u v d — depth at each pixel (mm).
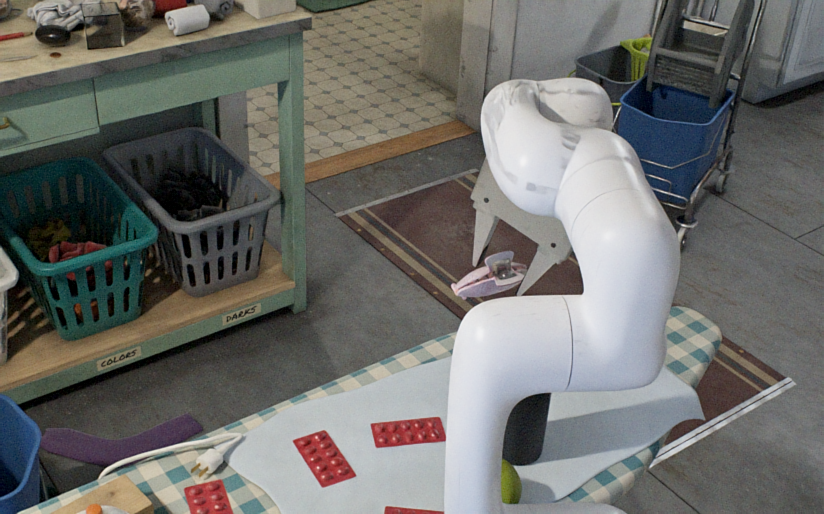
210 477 1329
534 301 863
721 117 3467
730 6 4386
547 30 4042
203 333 2904
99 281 2679
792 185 3867
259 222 2894
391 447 1386
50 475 2514
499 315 850
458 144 4009
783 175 3928
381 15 5069
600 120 986
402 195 3664
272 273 3045
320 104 4237
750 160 4014
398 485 1329
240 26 2502
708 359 1582
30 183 2940
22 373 2635
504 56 3943
